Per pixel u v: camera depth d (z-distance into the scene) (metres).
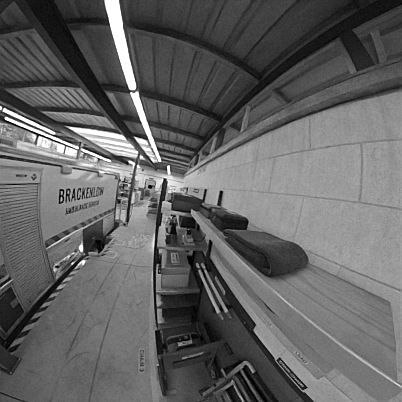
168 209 1.039
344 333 0.081
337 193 0.330
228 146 1.179
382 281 0.139
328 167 0.368
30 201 0.450
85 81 0.605
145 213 6.233
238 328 0.595
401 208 0.135
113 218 3.251
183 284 1.211
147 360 0.553
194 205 1.139
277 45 0.529
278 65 0.717
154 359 0.594
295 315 0.140
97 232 2.244
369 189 0.228
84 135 2.796
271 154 0.677
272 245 0.335
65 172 1.000
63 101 0.933
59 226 0.968
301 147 0.489
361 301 0.137
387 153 0.169
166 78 1.096
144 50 0.620
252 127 0.822
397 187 0.148
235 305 0.631
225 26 0.439
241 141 0.978
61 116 1.383
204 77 1.088
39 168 0.527
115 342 0.577
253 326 0.477
